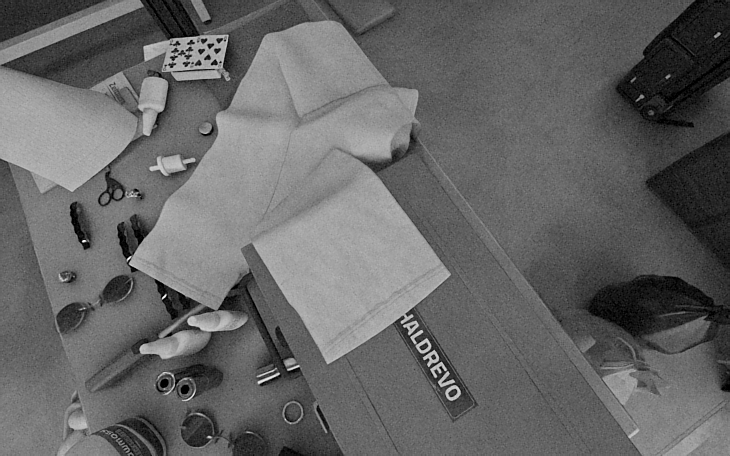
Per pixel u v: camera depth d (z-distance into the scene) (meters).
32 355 1.131
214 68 0.561
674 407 1.036
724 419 1.022
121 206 0.525
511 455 0.327
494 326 0.363
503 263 0.483
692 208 1.146
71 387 1.097
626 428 0.417
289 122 0.531
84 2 1.621
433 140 1.342
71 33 1.317
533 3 1.548
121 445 0.368
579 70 1.428
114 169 0.546
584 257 1.184
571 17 1.517
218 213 0.512
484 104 1.388
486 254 0.388
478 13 1.538
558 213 1.236
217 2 1.599
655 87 1.215
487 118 1.367
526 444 0.329
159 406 0.438
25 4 1.627
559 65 1.438
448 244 0.392
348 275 0.381
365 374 0.352
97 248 0.505
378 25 1.531
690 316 0.831
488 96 1.399
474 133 1.347
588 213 1.233
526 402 0.340
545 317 0.459
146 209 0.523
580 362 0.441
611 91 1.391
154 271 0.478
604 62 1.437
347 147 0.453
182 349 0.399
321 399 0.346
